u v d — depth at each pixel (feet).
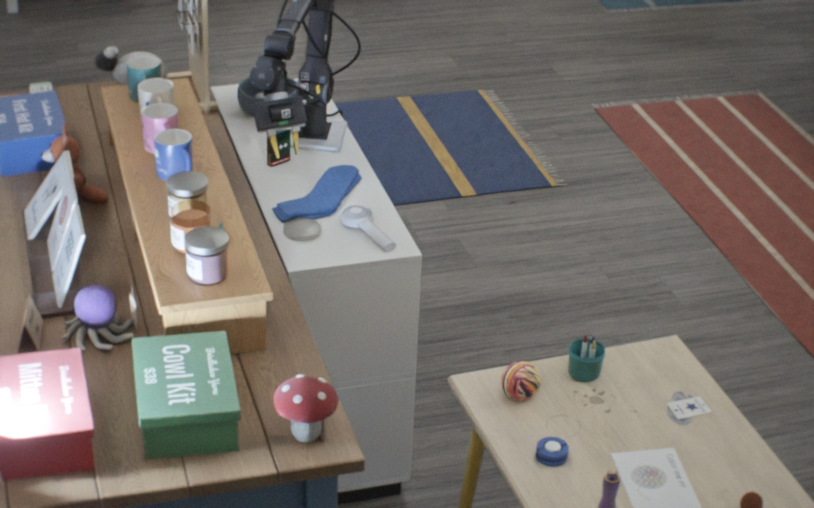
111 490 8.209
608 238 15.786
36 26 20.236
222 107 12.824
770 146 17.814
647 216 16.227
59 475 8.294
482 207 16.254
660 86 19.202
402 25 20.592
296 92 12.110
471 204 16.302
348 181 11.644
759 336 14.277
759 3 22.029
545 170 17.021
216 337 8.999
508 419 10.269
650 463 9.888
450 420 12.990
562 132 17.911
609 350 11.029
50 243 10.284
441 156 17.213
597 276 15.122
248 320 9.295
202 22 11.910
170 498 8.296
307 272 10.630
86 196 10.927
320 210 11.240
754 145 17.815
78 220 9.604
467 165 17.047
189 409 8.374
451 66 19.450
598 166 17.191
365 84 18.868
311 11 11.868
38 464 8.226
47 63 19.163
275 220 11.191
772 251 15.653
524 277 15.055
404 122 17.938
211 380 8.621
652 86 19.189
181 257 9.467
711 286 15.035
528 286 14.912
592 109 18.503
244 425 8.779
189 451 8.494
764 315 14.602
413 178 16.732
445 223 15.926
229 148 11.807
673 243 15.748
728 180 17.000
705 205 16.466
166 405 8.396
